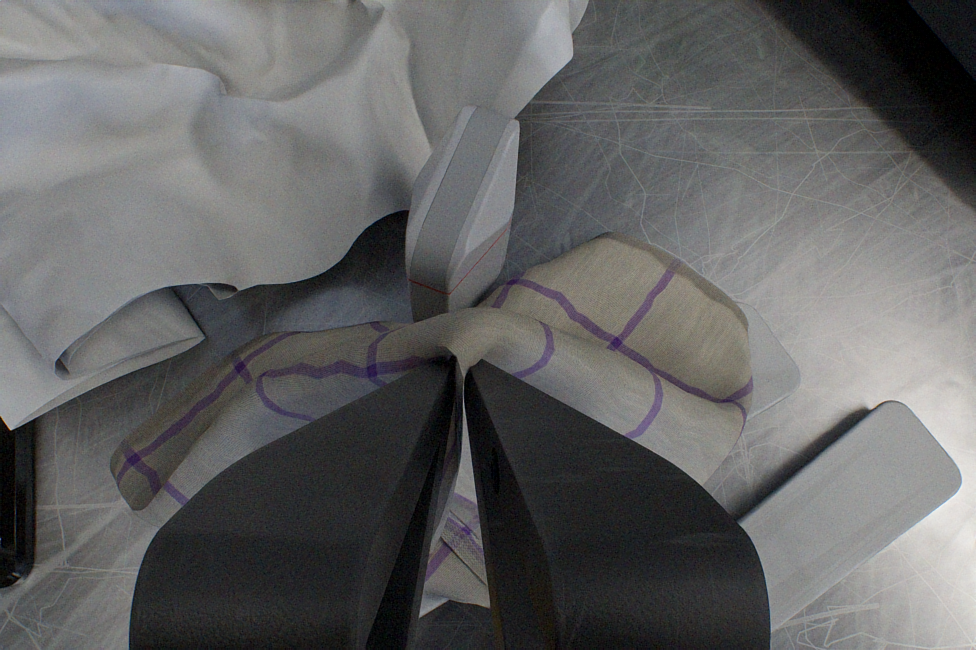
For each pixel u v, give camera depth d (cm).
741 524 20.6
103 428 21.1
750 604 7.2
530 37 20.5
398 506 8.8
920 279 23.7
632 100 24.7
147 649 6.9
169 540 7.2
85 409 21.2
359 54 21.1
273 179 21.8
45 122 21.0
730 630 7.2
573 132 24.3
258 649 7.0
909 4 26.4
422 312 20.3
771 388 21.7
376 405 11.2
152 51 22.8
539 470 9.1
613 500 8.3
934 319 23.4
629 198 23.8
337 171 20.6
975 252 24.1
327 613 7.0
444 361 13.8
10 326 19.8
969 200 24.5
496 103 21.4
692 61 25.3
